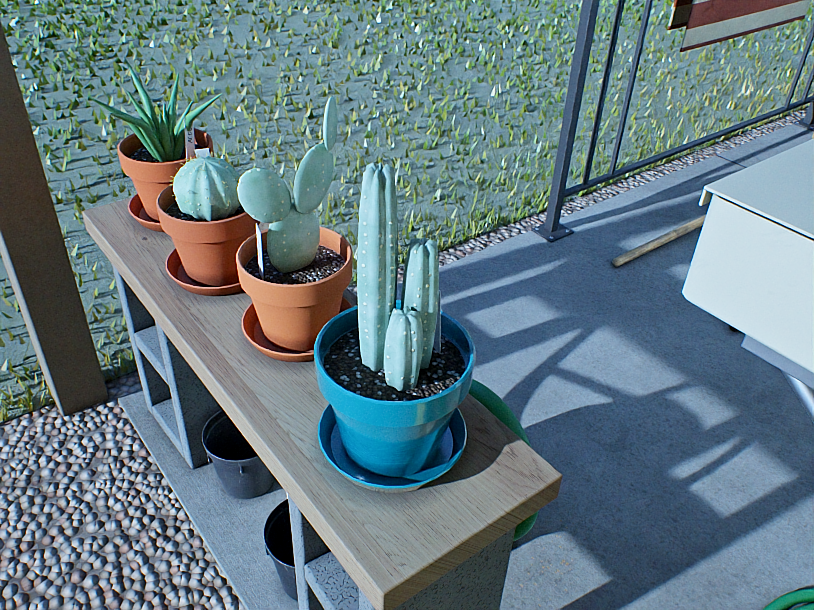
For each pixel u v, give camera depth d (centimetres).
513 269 184.3
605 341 162.2
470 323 165.8
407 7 380.6
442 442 78.6
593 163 236.3
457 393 67.5
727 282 61.2
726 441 138.9
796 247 55.3
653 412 144.6
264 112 261.0
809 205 57.9
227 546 117.0
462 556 70.8
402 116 262.7
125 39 323.2
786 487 130.4
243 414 81.7
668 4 401.6
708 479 131.3
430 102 274.5
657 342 162.5
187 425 123.0
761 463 134.8
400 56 316.5
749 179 61.3
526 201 213.4
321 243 92.6
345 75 295.1
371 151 238.2
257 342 91.1
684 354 159.4
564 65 313.8
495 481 75.2
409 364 67.0
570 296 175.6
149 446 133.4
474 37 342.1
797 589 114.0
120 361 149.2
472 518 71.4
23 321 161.8
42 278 122.7
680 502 126.9
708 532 122.1
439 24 357.5
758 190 59.8
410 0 384.7
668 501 127.0
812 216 56.5
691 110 276.4
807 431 141.8
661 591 113.0
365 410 65.7
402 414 65.5
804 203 58.2
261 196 79.2
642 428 141.0
